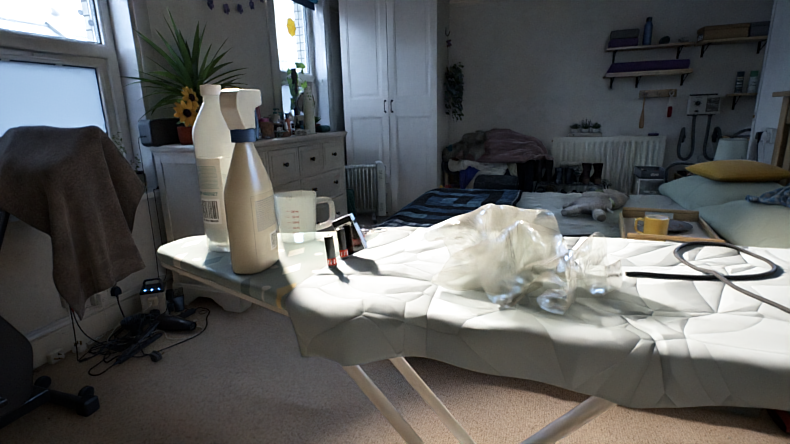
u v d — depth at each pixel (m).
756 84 3.997
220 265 0.697
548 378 0.443
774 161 2.467
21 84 2.125
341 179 3.787
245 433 1.603
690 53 4.099
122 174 1.741
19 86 2.117
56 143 1.613
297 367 2.009
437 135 4.474
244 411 1.722
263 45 3.587
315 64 4.619
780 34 2.662
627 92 4.334
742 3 3.896
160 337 2.325
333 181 3.650
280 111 3.602
